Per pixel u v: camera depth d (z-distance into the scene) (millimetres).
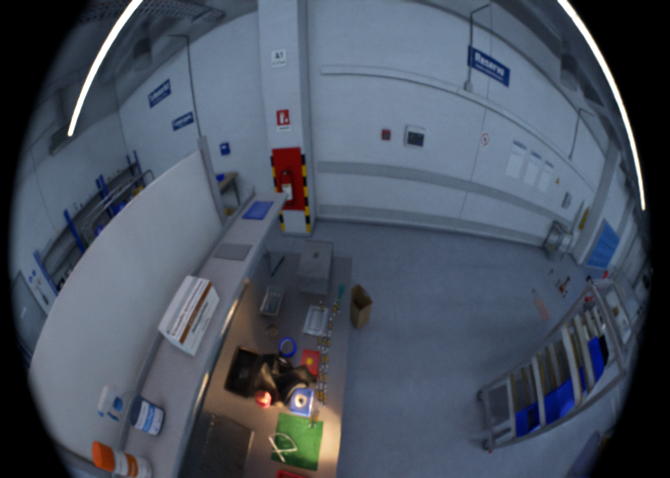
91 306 214
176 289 637
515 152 1930
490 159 2181
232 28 1527
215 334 516
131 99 1861
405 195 2905
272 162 2412
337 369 876
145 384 339
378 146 2523
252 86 2135
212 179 818
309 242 1320
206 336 507
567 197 1736
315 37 1691
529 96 1265
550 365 598
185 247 693
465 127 2039
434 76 1749
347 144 2576
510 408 770
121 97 1725
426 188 2762
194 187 714
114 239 320
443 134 2204
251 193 1141
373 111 2236
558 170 1636
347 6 1370
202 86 2061
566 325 471
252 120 2461
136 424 184
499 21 784
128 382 308
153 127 2397
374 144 2516
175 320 434
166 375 386
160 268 545
